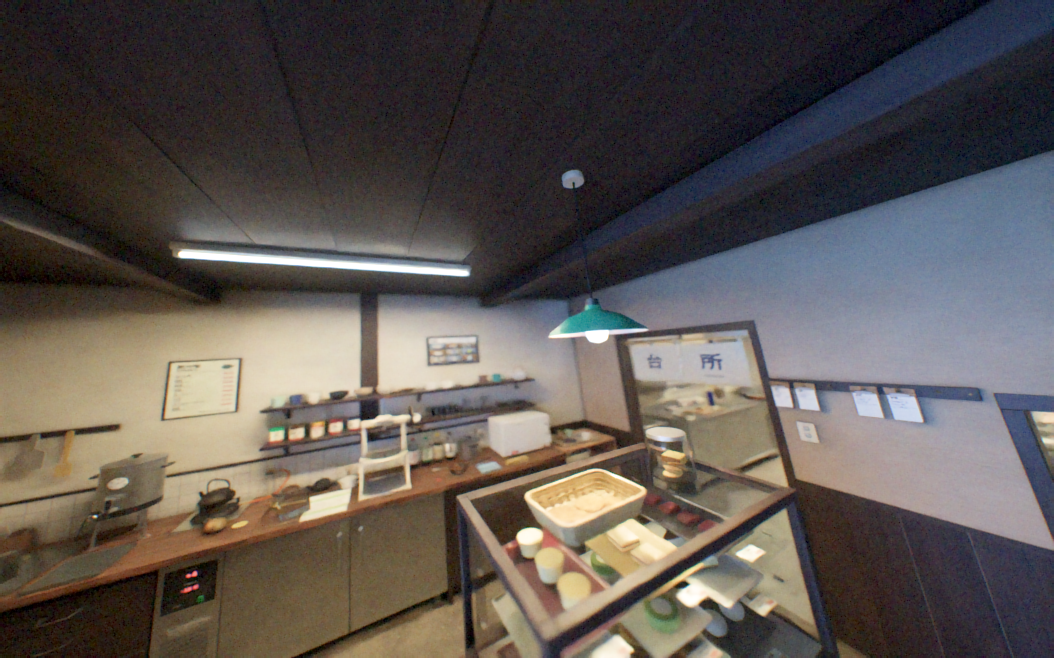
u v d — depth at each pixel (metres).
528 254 1.644
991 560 1.031
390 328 2.365
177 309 1.833
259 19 0.452
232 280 1.787
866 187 1.109
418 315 2.487
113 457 1.593
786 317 1.540
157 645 1.209
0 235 0.864
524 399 2.755
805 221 1.407
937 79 0.533
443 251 1.512
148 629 1.208
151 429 1.676
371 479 1.897
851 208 1.289
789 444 1.532
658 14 0.479
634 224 1.148
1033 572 0.966
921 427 1.163
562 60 0.546
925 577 1.155
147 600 1.222
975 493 1.060
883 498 1.251
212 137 0.676
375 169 0.823
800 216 1.343
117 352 1.682
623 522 0.616
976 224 1.055
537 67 0.556
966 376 1.075
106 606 1.175
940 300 1.123
